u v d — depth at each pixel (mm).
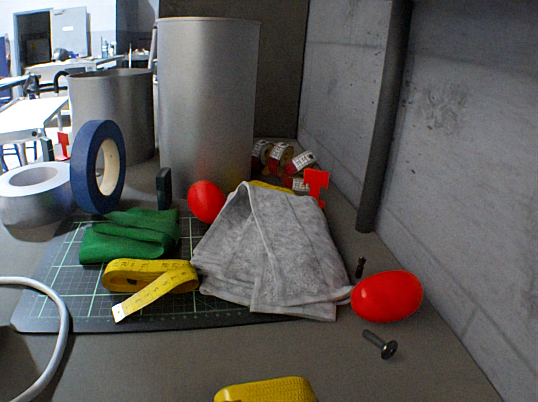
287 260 336
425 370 261
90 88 536
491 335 257
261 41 738
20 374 218
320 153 697
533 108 211
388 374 259
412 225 386
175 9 669
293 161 557
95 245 369
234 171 513
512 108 232
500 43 233
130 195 514
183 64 423
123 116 579
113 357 252
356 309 301
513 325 233
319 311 309
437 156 335
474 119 277
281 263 331
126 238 389
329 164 649
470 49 270
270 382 179
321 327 305
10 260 341
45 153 594
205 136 467
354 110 530
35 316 272
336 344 287
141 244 380
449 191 319
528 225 223
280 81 790
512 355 230
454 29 287
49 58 8318
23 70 7803
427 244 357
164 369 249
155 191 533
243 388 174
